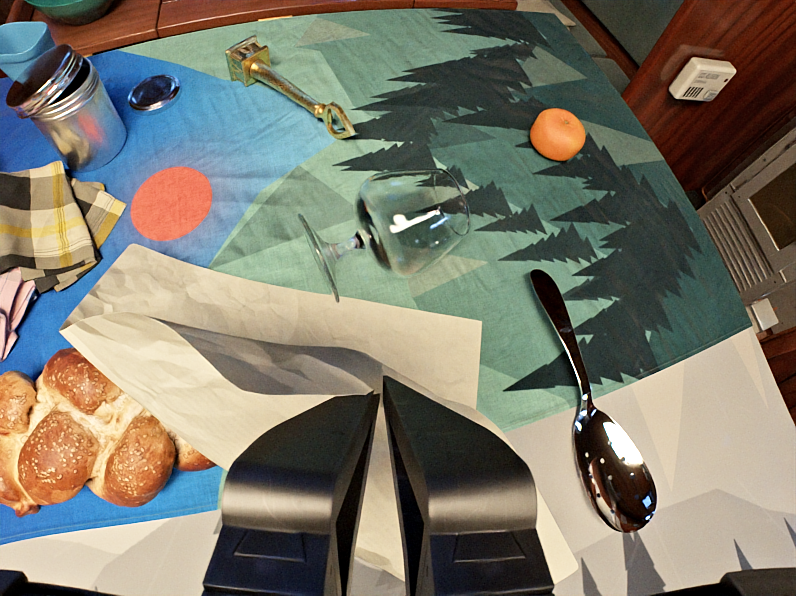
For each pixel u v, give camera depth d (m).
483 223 0.422
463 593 0.054
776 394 0.382
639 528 0.289
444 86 0.503
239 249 0.380
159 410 0.200
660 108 0.668
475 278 0.395
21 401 0.247
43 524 0.261
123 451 0.238
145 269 0.315
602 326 0.390
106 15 0.606
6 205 0.316
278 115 0.453
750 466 0.344
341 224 0.403
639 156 0.500
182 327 0.110
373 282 0.382
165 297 0.304
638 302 0.406
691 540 0.310
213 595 0.052
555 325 0.356
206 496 0.293
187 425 0.202
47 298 0.337
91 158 0.383
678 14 0.475
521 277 0.401
